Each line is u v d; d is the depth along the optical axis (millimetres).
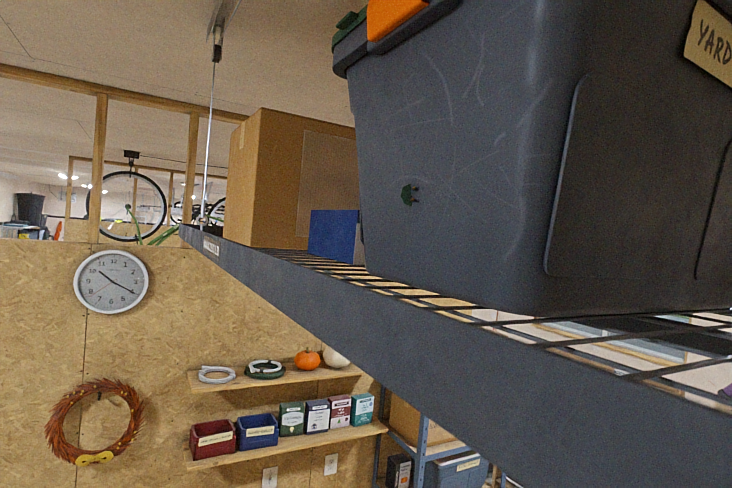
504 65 300
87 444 1857
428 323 145
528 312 307
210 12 1076
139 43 1317
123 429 1924
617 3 267
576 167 282
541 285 301
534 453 104
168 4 1054
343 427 2345
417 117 398
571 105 272
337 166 918
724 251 425
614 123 293
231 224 1015
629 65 292
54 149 4137
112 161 4731
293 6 1010
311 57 1311
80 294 1770
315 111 1932
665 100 322
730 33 338
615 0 266
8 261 1673
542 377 104
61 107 2293
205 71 1521
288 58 1335
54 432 1712
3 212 8912
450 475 2461
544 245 295
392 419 2565
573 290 313
